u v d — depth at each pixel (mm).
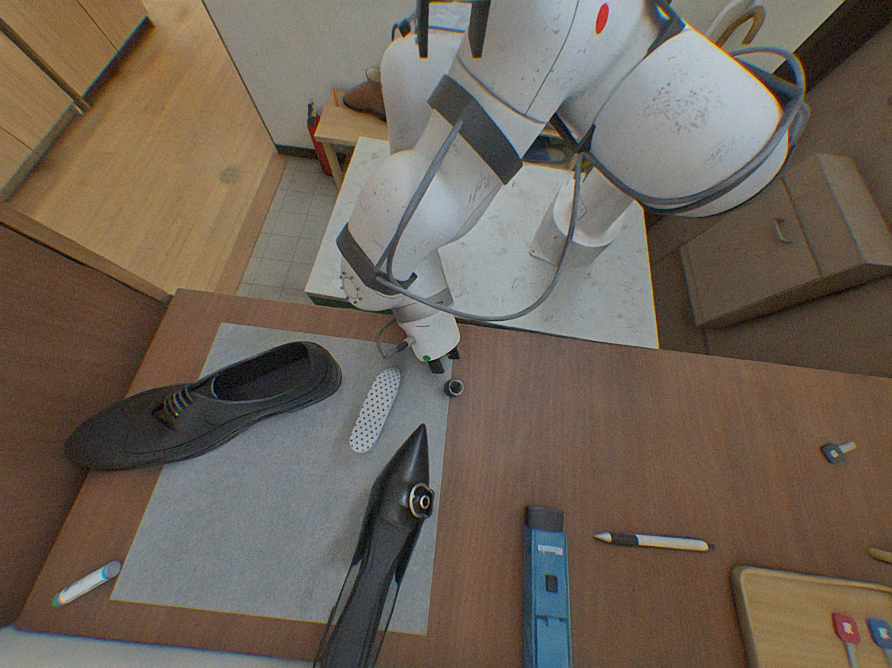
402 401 405
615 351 447
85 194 1637
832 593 351
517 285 543
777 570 355
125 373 399
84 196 1633
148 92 1936
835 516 384
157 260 1521
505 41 161
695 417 419
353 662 282
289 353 377
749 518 378
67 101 1743
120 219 1594
